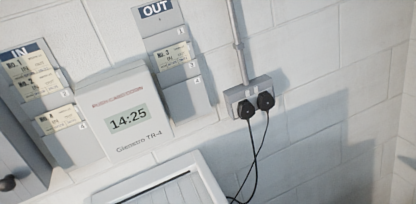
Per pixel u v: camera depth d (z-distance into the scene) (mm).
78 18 614
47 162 718
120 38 661
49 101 650
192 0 682
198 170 777
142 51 691
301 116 969
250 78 833
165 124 688
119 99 622
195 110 779
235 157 943
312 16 817
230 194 1010
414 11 941
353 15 866
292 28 811
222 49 763
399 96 1108
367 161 1219
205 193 732
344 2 835
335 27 862
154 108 660
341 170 1181
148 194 779
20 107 649
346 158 1159
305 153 1057
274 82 869
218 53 764
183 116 774
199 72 743
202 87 757
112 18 637
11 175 615
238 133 904
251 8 742
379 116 1118
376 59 980
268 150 983
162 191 776
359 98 1033
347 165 1181
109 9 628
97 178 796
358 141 1139
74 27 619
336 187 1221
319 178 1152
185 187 767
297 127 985
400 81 1073
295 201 1161
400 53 1008
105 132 643
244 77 795
